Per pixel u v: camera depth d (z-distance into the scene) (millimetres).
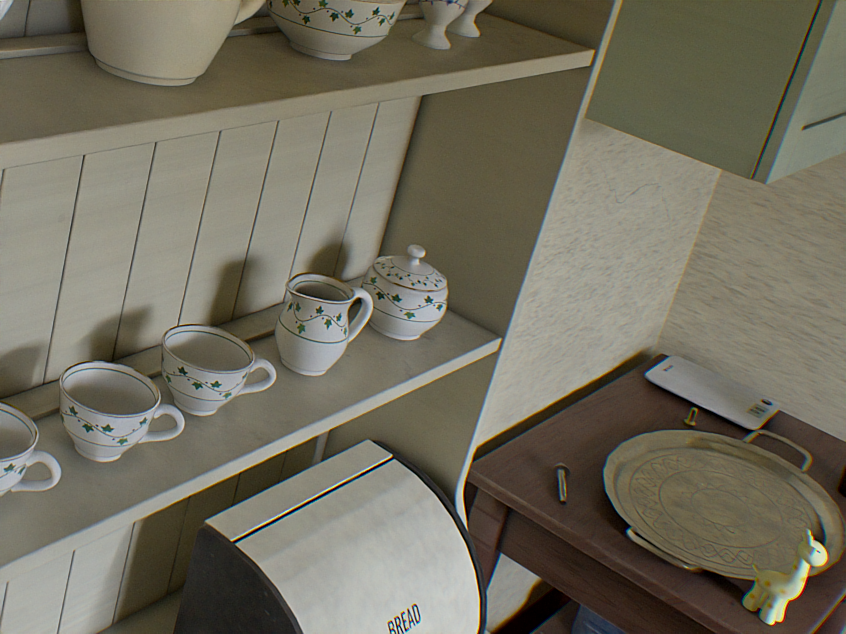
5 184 1047
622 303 2433
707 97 1732
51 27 1016
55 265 1132
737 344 2576
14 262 1092
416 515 1474
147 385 1106
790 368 2509
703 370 2548
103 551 1371
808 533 1788
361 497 1463
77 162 1100
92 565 1366
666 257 2517
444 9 1189
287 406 1223
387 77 1074
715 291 2593
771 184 2489
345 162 1417
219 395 1153
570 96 1356
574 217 2090
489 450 2227
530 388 2254
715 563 1944
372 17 1057
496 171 1430
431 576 1434
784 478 2222
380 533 1426
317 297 1314
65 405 1063
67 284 1154
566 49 1305
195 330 1217
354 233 1493
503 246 1436
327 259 1472
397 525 1448
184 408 1181
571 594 2022
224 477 1118
